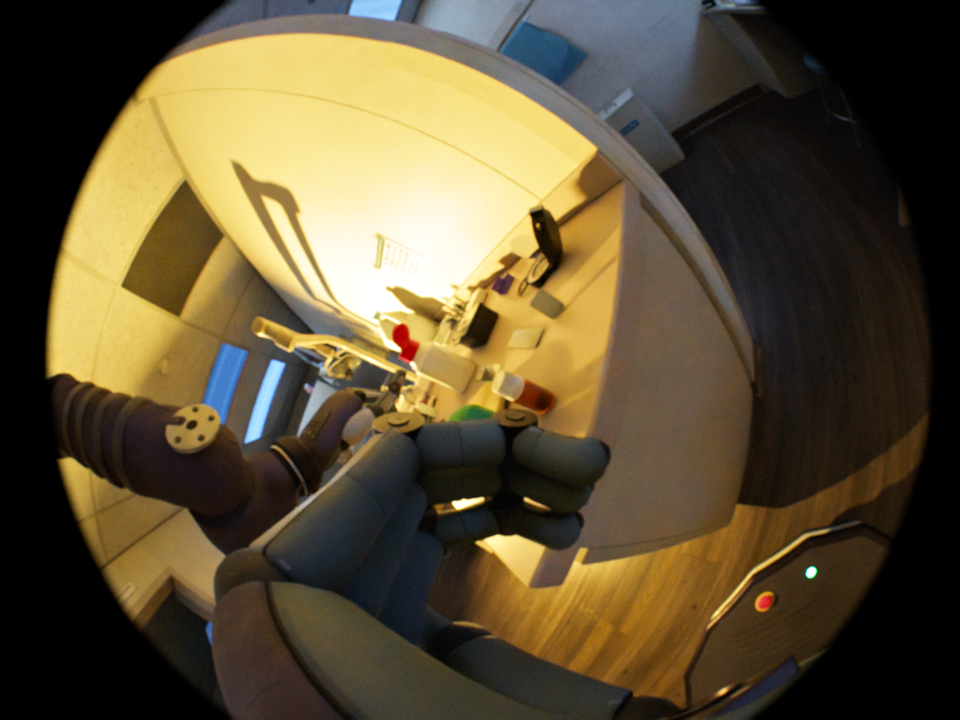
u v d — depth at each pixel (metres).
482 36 0.895
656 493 0.208
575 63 0.951
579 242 0.293
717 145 0.850
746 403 0.450
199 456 0.078
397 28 0.136
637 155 0.298
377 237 0.583
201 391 1.132
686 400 0.249
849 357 0.219
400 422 0.066
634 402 0.198
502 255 0.497
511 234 0.431
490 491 0.076
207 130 0.176
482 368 0.403
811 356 0.371
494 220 0.430
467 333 0.425
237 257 1.134
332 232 0.610
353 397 0.263
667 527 0.220
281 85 0.155
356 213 0.507
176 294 0.655
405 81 0.193
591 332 0.209
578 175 0.273
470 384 0.425
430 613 0.052
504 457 0.069
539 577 0.136
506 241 0.453
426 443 0.064
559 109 0.220
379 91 0.208
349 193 0.441
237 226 0.682
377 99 0.221
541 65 1.034
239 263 1.189
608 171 0.248
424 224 0.496
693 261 0.322
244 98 0.147
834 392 0.263
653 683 0.232
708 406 0.288
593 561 0.167
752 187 0.637
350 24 0.103
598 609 0.641
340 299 1.206
